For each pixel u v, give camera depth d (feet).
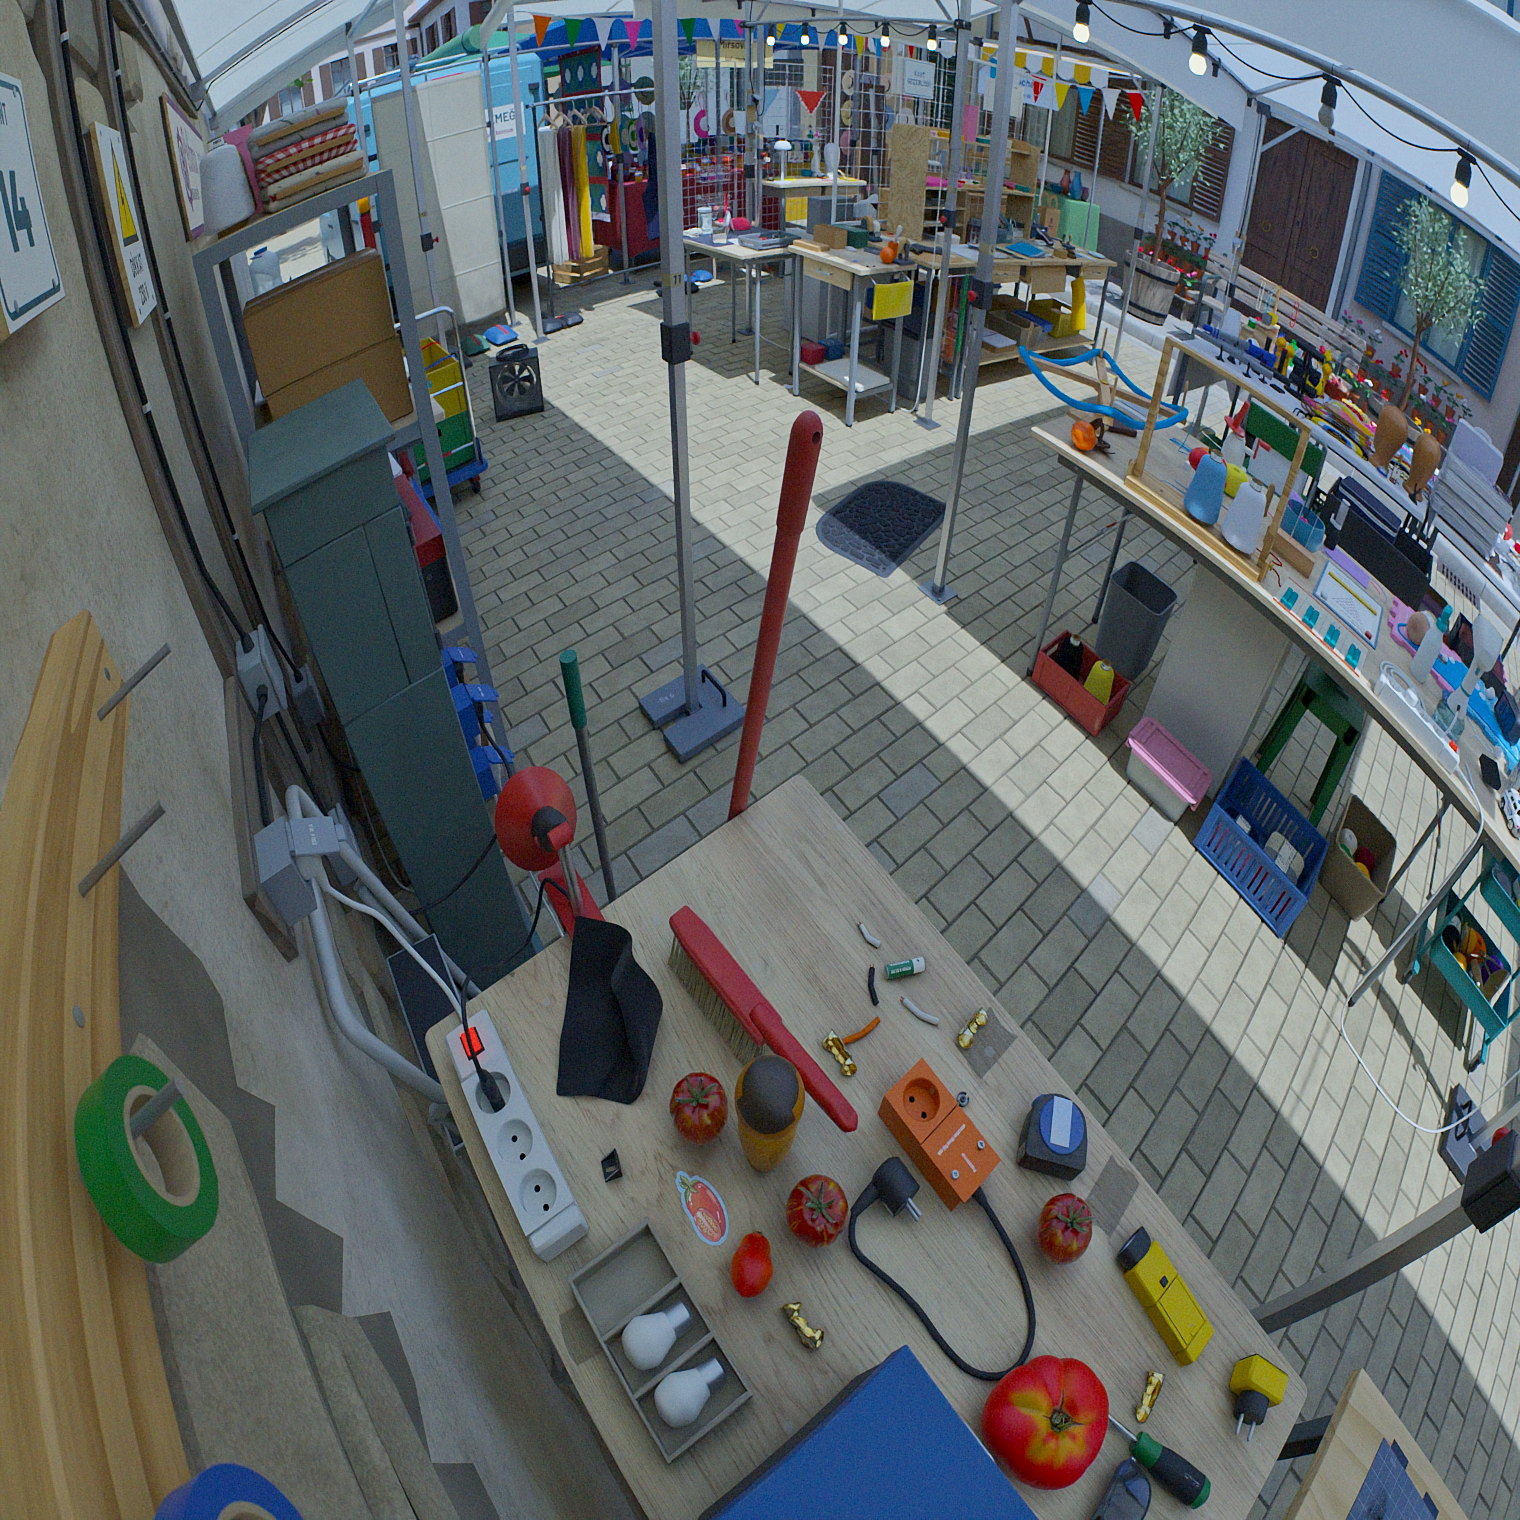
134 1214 0.494
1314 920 5.638
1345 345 13.063
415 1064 3.831
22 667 0.822
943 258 9.743
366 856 5.610
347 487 2.776
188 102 4.742
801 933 2.691
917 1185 2.026
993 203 5.451
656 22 3.256
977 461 10.922
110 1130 0.501
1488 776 3.325
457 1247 2.638
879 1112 2.256
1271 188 14.990
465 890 4.622
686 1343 1.846
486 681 5.566
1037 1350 1.780
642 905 2.768
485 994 2.534
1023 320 13.643
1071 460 5.727
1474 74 1.193
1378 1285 3.507
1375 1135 4.261
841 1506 1.143
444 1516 1.064
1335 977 5.237
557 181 13.425
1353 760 7.000
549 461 10.912
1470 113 1.375
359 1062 2.522
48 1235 0.408
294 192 2.828
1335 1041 4.855
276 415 3.534
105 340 1.485
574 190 13.760
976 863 6.176
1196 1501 1.334
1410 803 6.545
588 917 2.698
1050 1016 5.285
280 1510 0.432
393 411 4.075
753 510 9.730
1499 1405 2.377
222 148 2.487
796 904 2.767
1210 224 17.519
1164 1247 1.910
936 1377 1.767
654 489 10.150
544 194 14.035
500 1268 3.188
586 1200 2.110
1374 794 6.638
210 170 2.503
